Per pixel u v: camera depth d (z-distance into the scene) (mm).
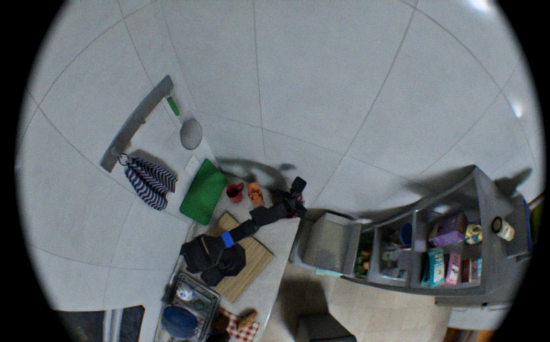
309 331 846
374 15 175
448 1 69
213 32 297
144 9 207
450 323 727
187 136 601
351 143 463
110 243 298
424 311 1036
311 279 1425
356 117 381
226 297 680
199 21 273
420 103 261
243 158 804
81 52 100
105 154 265
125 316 332
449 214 519
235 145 724
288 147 598
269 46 304
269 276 767
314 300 1314
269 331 1139
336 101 367
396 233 716
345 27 218
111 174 303
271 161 729
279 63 335
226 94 473
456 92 184
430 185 443
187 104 576
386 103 310
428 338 767
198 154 762
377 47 222
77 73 115
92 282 182
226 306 666
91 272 191
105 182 282
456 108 208
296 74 346
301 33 259
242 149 731
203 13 253
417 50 182
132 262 397
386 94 292
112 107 259
